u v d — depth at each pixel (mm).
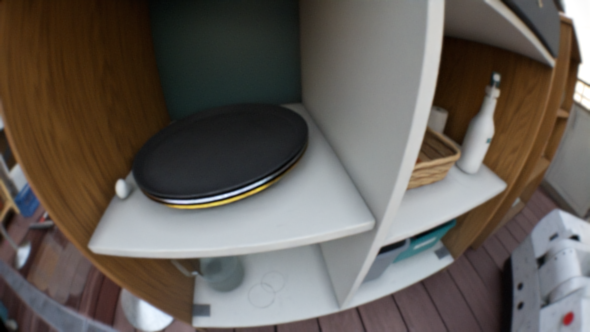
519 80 251
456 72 448
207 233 215
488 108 303
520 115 271
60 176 135
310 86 468
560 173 608
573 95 264
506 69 279
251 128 402
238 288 501
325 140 399
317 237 219
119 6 221
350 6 198
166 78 472
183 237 207
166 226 218
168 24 389
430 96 134
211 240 207
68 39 118
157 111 459
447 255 536
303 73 524
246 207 253
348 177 300
